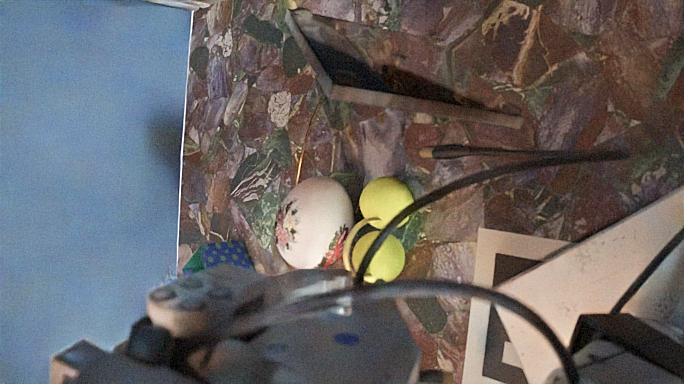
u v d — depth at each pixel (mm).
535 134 257
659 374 127
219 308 126
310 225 305
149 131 461
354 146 341
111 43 426
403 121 314
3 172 375
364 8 334
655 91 217
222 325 93
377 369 110
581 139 241
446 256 294
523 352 245
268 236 401
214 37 452
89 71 416
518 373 263
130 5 433
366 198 295
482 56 277
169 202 483
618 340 146
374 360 113
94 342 442
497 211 272
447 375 251
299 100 376
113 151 439
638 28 221
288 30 384
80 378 79
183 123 485
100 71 423
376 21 327
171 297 129
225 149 439
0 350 383
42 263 404
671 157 213
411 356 126
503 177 270
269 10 400
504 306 102
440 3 295
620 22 226
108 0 419
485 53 276
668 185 214
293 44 381
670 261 200
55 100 399
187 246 482
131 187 455
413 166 309
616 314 163
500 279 271
